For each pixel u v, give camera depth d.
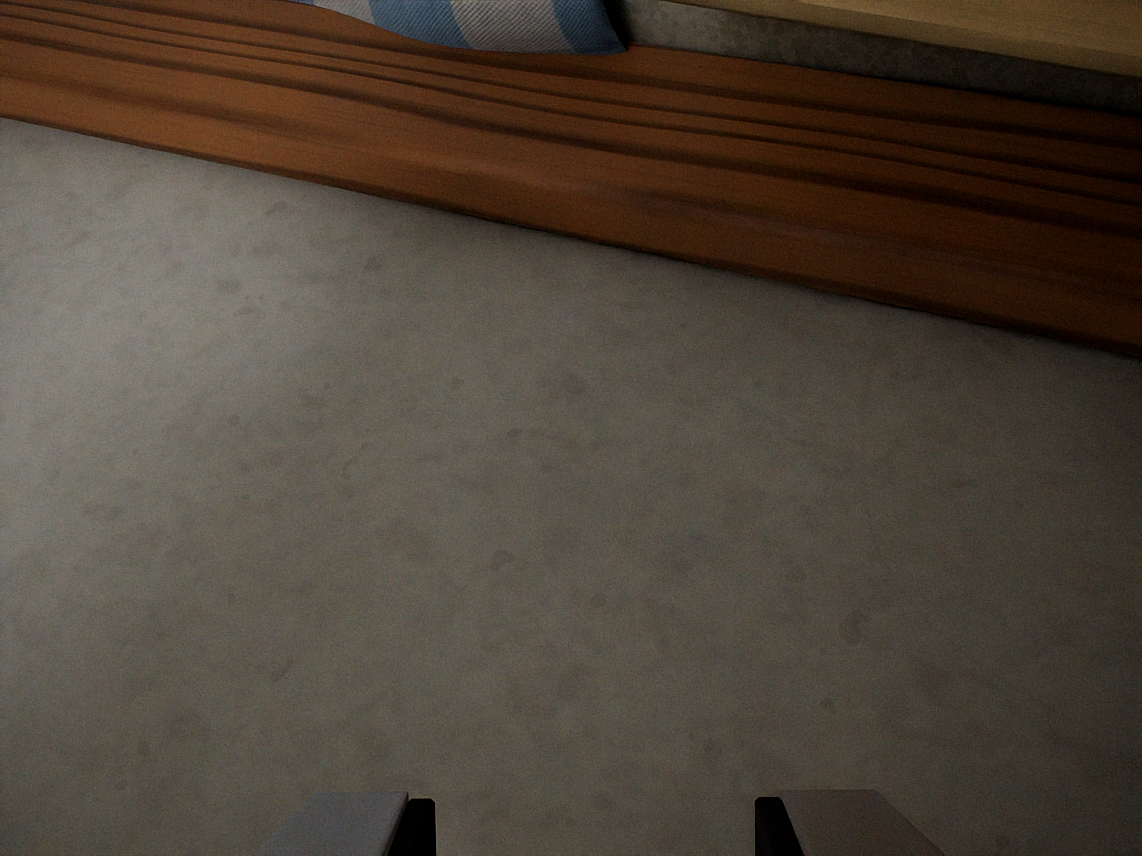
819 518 0.202
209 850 0.181
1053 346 0.217
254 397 0.235
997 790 0.170
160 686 0.199
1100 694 0.177
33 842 0.185
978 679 0.181
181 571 0.213
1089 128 0.226
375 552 0.209
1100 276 0.204
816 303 0.231
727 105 0.244
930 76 0.240
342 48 0.275
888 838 0.085
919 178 0.224
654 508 0.207
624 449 0.216
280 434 0.229
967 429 0.208
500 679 0.191
